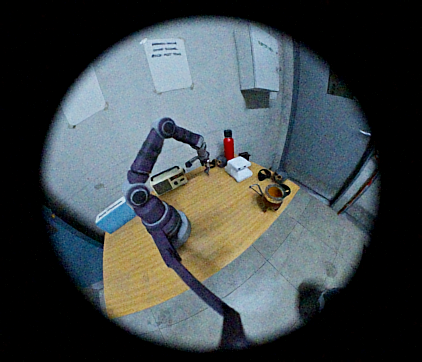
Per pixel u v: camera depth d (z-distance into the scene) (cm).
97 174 39.5
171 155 61.2
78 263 31.3
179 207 50.0
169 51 26.9
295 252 71.6
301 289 46.1
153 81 33.4
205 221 42.2
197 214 45.4
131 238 39.0
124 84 27.3
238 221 39.7
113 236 39.9
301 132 99.4
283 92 82.2
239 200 47.5
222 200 49.2
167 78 35.7
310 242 72.8
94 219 46.9
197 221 42.7
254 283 62.4
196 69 39.0
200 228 40.1
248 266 74.7
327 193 97.7
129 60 21.5
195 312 50.1
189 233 38.0
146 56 24.0
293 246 76.4
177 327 39.4
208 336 33.6
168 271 28.2
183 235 34.1
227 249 32.2
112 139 37.3
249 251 84.8
